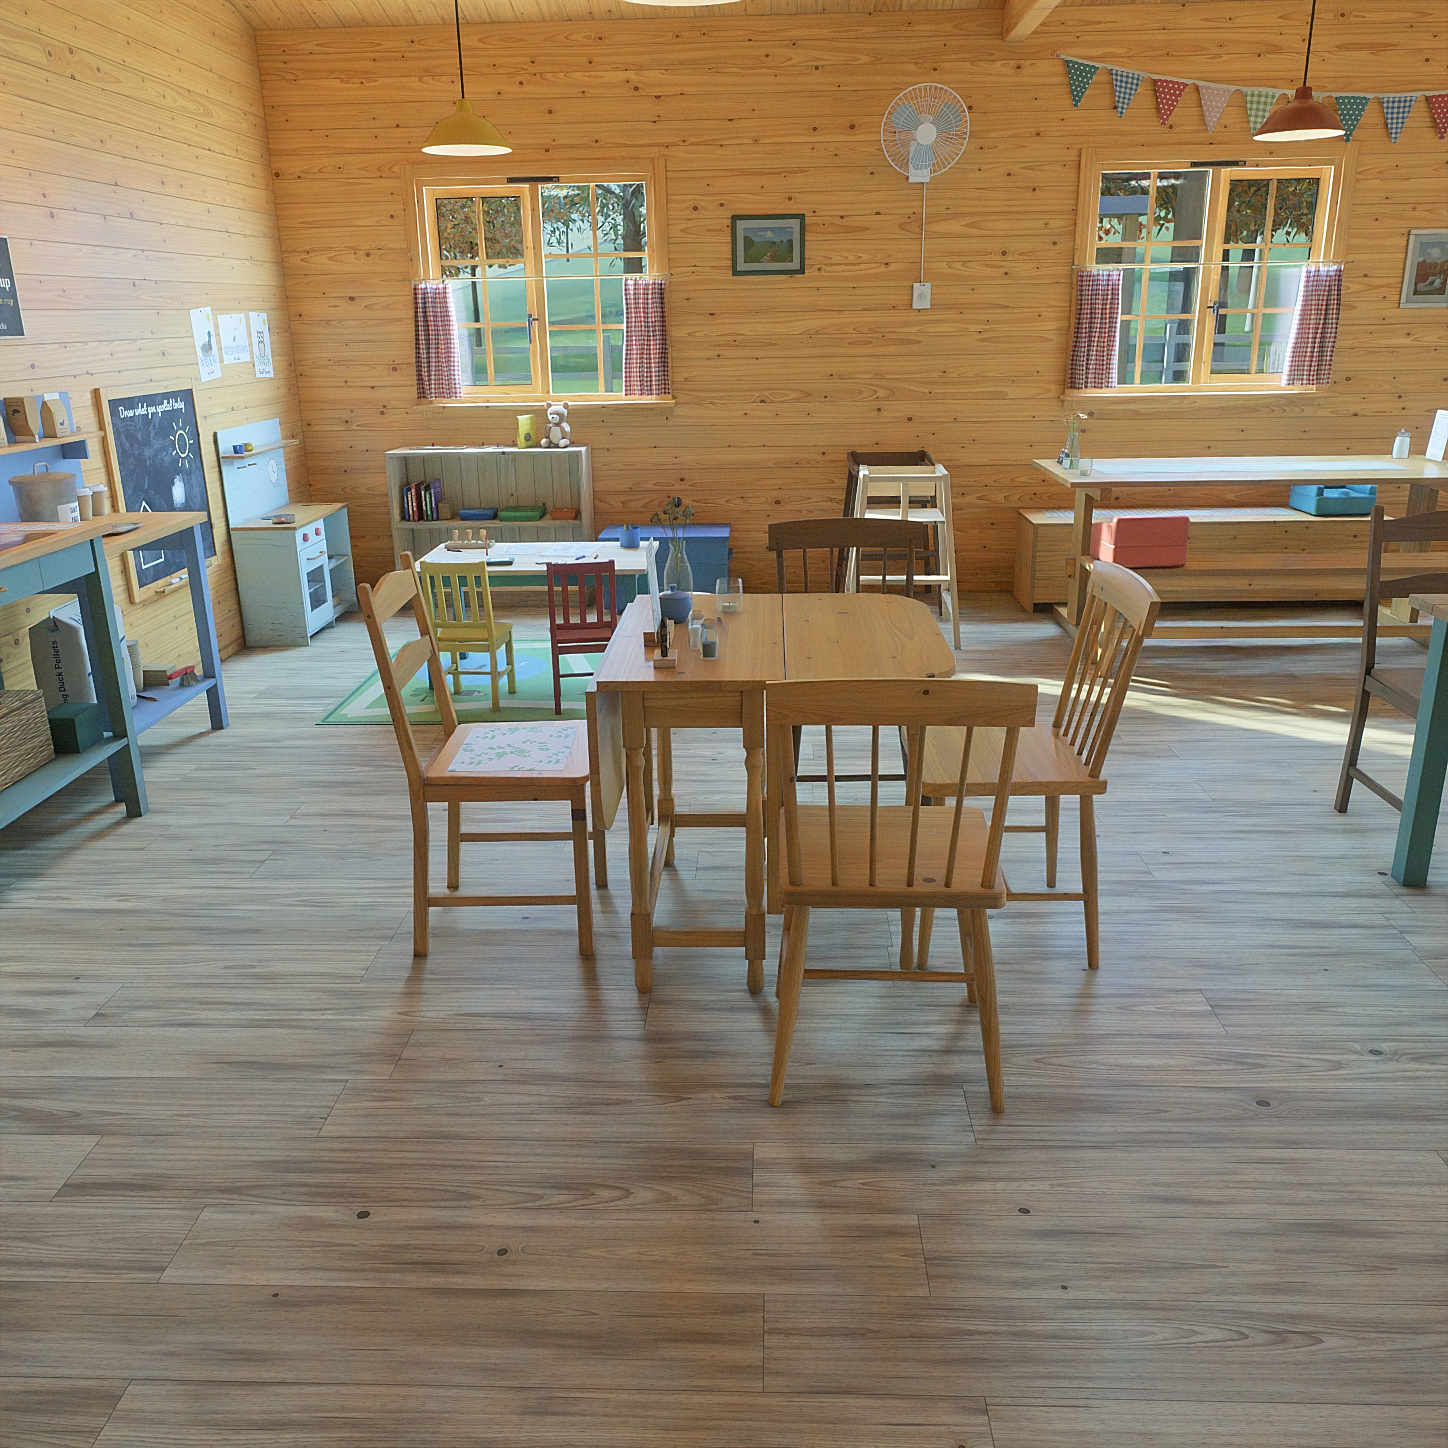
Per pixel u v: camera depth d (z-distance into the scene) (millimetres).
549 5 5740
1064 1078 2455
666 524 6456
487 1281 1967
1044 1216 2085
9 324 4009
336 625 6171
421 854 2881
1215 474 5292
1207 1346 1820
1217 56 5817
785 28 5855
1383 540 3480
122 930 3122
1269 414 6313
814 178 6054
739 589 6702
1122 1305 1897
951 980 2493
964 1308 1897
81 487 4409
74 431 4366
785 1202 2129
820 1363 1803
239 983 2863
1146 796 3848
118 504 4662
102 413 4558
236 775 4168
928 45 5853
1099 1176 2178
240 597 5732
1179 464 5626
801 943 2298
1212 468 5472
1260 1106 2359
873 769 2117
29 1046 2629
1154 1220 2071
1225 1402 1727
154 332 4979
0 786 3319
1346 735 4353
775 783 2700
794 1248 2024
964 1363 1798
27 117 4134
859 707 2055
